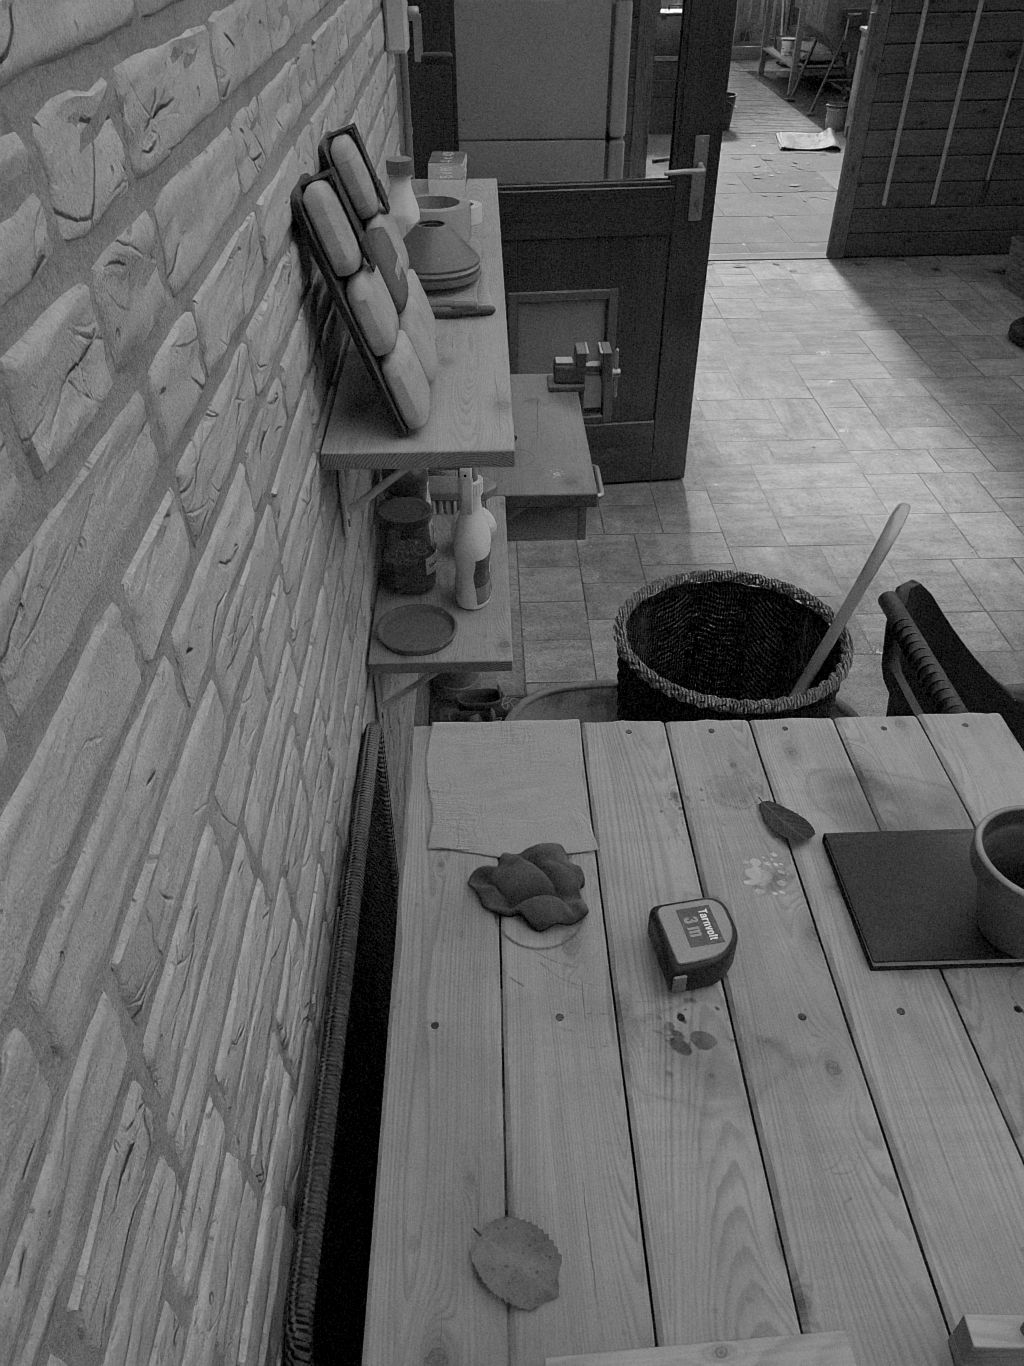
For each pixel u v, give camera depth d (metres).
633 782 1.063
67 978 0.411
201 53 0.647
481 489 1.395
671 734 1.123
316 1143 0.881
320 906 1.000
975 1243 0.707
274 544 0.815
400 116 2.994
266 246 0.810
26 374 0.384
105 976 0.457
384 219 1.146
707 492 3.700
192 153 0.624
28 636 0.384
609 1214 0.722
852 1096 0.791
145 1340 0.492
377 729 1.309
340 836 1.142
